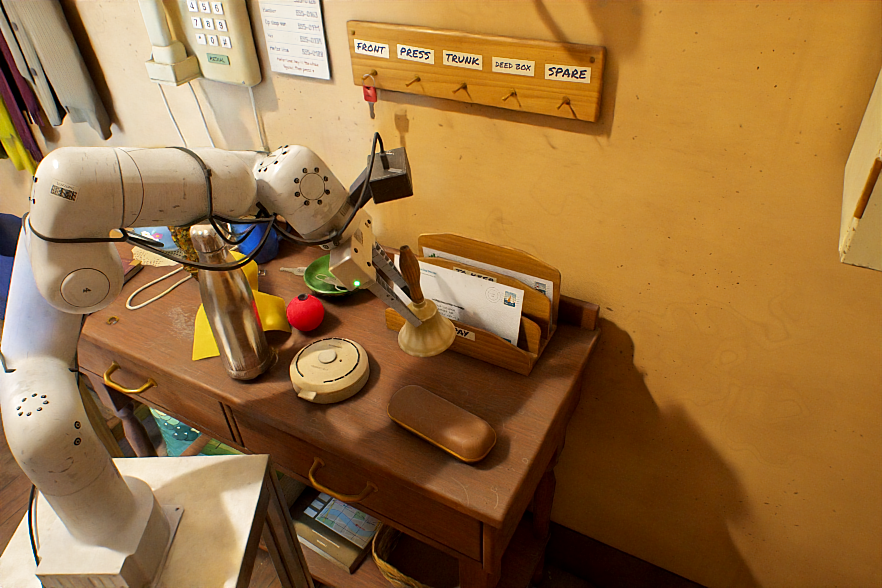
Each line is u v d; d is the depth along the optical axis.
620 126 0.844
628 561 1.363
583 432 1.217
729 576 1.243
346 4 0.945
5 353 0.724
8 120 1.531
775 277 0.855
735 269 0.877
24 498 1.718
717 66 0.745
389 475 0.815
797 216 0.796
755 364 0.946
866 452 0.935
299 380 0.902
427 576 1.284
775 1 0.680
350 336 1.021
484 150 0.971
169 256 0.625
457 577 1.279
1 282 1.503
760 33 0.704
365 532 1.349
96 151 0.581
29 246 0.629
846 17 0.657
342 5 0.950
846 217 0.610
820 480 1.005
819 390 0.917
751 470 1.064
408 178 0.697
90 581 0.743
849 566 1.076
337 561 1.302
